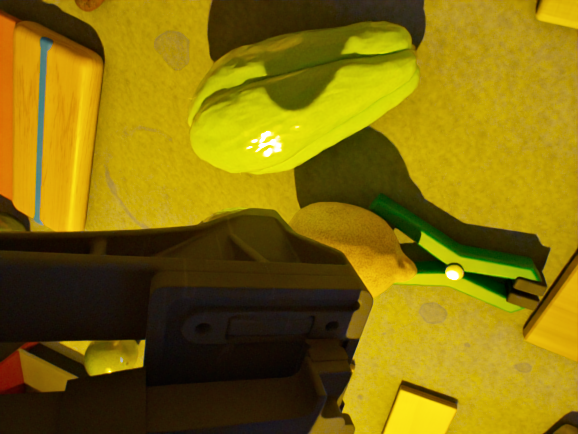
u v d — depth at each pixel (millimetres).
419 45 275
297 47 244
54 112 360
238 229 147
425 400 390
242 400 83
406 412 404
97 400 72
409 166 311
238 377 99
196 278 84
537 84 263
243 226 150
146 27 329
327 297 93
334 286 93
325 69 241
